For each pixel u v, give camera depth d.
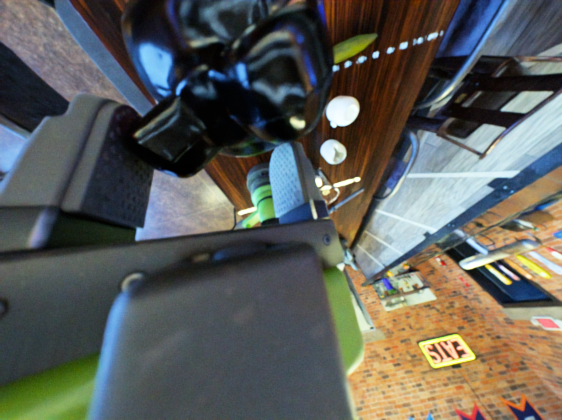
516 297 3.369
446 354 3.577
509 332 3.409
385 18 0.324
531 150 0.879
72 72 0.850
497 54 0.899
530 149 0.882
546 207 2.436
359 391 3.528
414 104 0.521
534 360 3.125
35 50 0.771
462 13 0.362
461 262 1.867
